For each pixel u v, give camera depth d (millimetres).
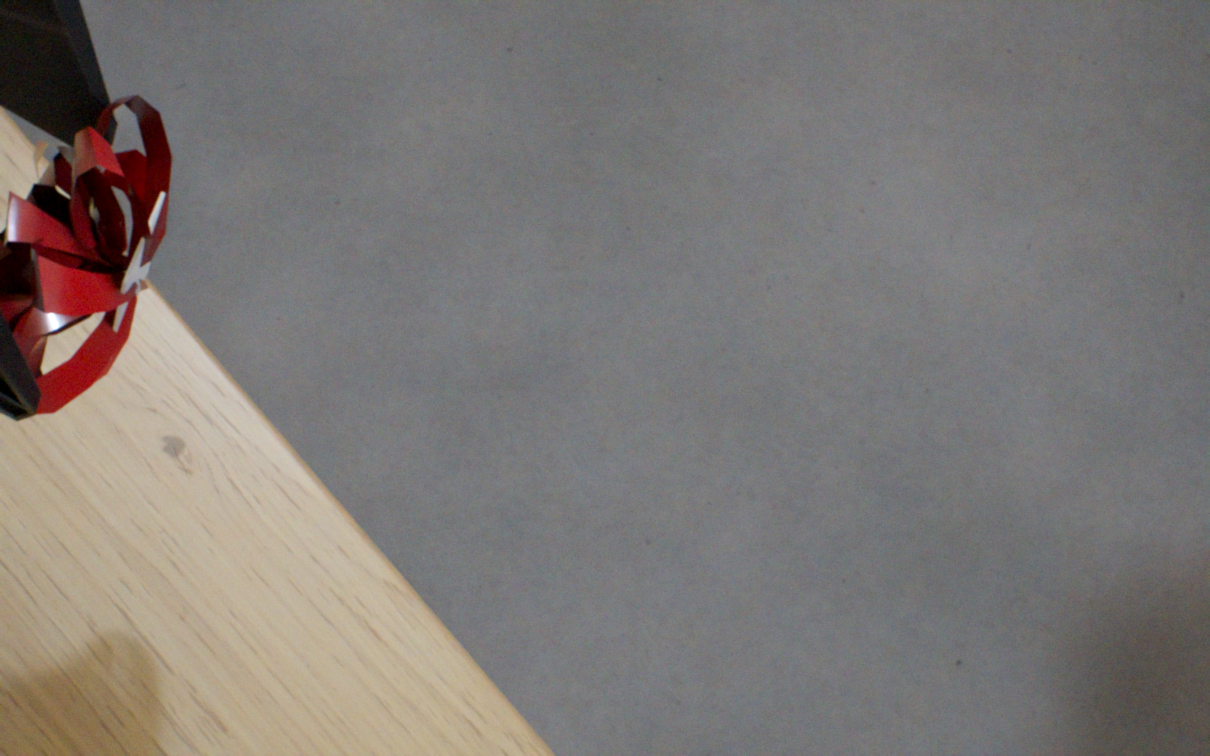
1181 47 2038
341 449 1838
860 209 1954
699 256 1926
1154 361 1921
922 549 1843
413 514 1822
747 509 1844
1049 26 2036
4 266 715
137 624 838
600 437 1858
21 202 704
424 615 847
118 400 870
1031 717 1797
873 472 1865
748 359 1894
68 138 745
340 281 1892
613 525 1831
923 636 1816
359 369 1865
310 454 1834
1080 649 1821
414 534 1816
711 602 1813
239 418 871
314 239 1905
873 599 1824
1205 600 1845
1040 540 1853
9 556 844
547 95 1972
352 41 1978
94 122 737
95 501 854
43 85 727
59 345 876
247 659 836
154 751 821
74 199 713
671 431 1865
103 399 869
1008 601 1832
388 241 1909
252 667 835
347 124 1947
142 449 863
